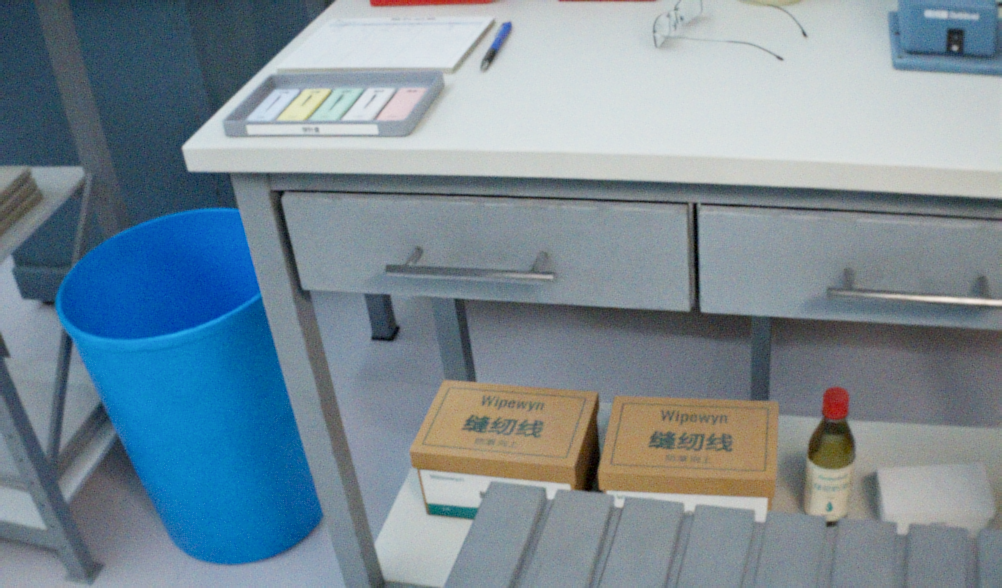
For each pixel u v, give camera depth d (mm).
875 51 1161
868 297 1013
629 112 1089
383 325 2375
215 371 1651
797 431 1726
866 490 1602
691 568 775
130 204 2407
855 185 980
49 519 1812
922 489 1502
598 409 1669
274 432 1778
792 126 1032
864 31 1209
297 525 1903
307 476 1887
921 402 2041
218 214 1888
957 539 760
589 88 1145
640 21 1287
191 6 2110
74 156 2372
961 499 1475
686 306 1124
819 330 2258
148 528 1991
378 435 2145
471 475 1597
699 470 1500
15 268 2599
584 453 1593
